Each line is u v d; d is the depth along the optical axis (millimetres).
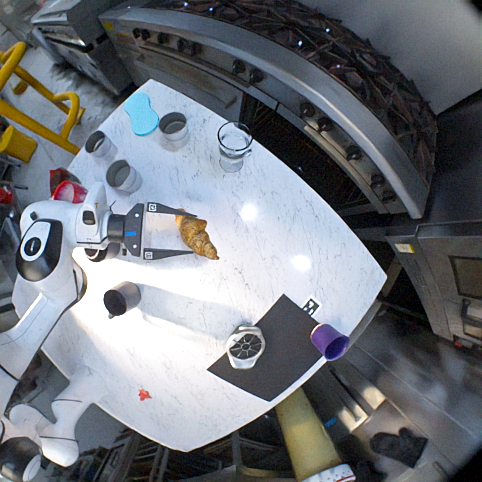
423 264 356
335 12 310
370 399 534
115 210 483
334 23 330
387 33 234
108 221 272
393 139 324
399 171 320
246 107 671
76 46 640
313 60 335
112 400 455
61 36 540
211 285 473
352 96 329
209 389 459
